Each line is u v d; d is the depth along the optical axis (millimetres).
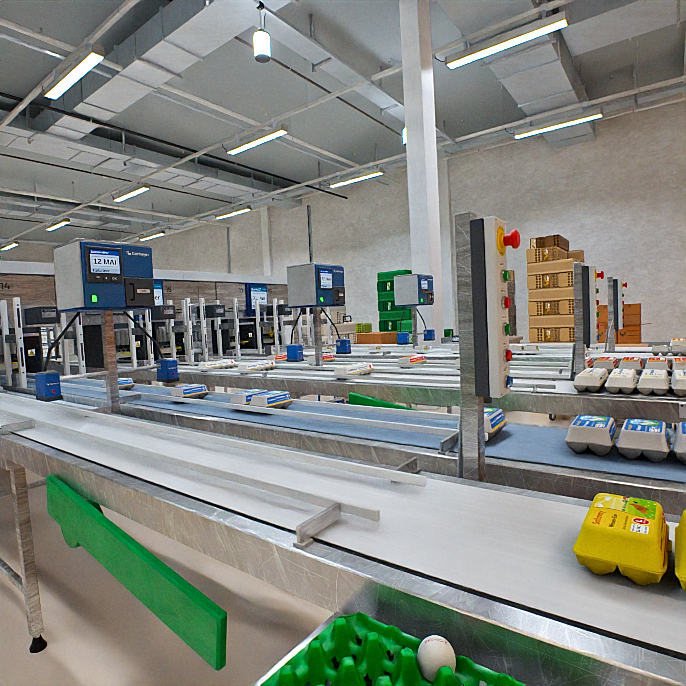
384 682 448
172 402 2079
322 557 666
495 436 1254
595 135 9682
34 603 1600
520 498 830
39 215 14364
